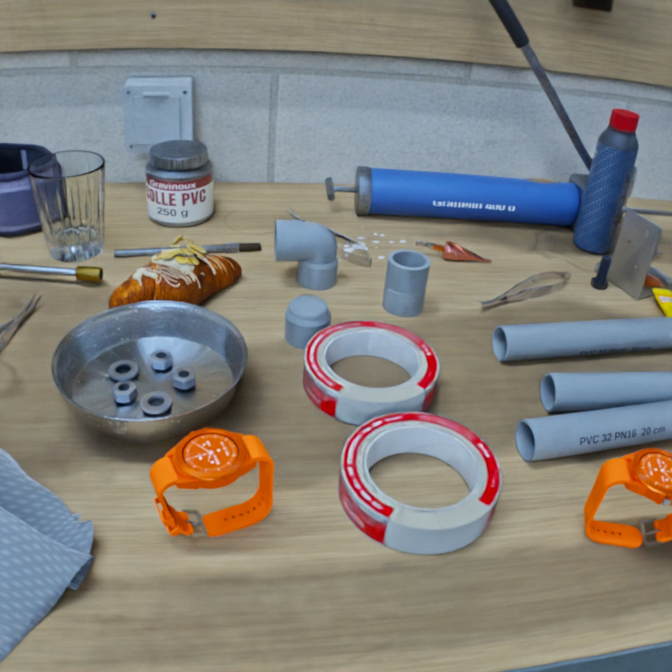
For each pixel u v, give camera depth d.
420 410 0.525
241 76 0.816
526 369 0.593
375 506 0.415
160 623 0.361
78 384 0.506
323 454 0.486
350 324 0.582
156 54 0.784
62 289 0.639
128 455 0.466
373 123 0.877
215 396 0.510
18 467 0.419
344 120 0.869
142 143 0.791
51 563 0.357
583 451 0.494
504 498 0.464
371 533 0.422
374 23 0.781
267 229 0.779
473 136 0.907
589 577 0.409
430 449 0.489
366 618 0.377
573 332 0.598
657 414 0.507
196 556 0.402
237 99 0.833
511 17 0.704
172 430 0.460
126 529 0.413
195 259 0.613
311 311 0.578
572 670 0.364
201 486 0.373
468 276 0.726
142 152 0.802
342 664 0.351
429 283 0.706
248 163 0.885
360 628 0.371
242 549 0.410
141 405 0.487
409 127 0.887
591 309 0.692
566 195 0.823
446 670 0.352
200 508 0.434
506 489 0.471
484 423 0.528
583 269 0.767
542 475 0.485
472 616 0.382
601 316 0.682
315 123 0.866
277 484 0.458
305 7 0.759
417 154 0.911
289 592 0.387
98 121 0.819
